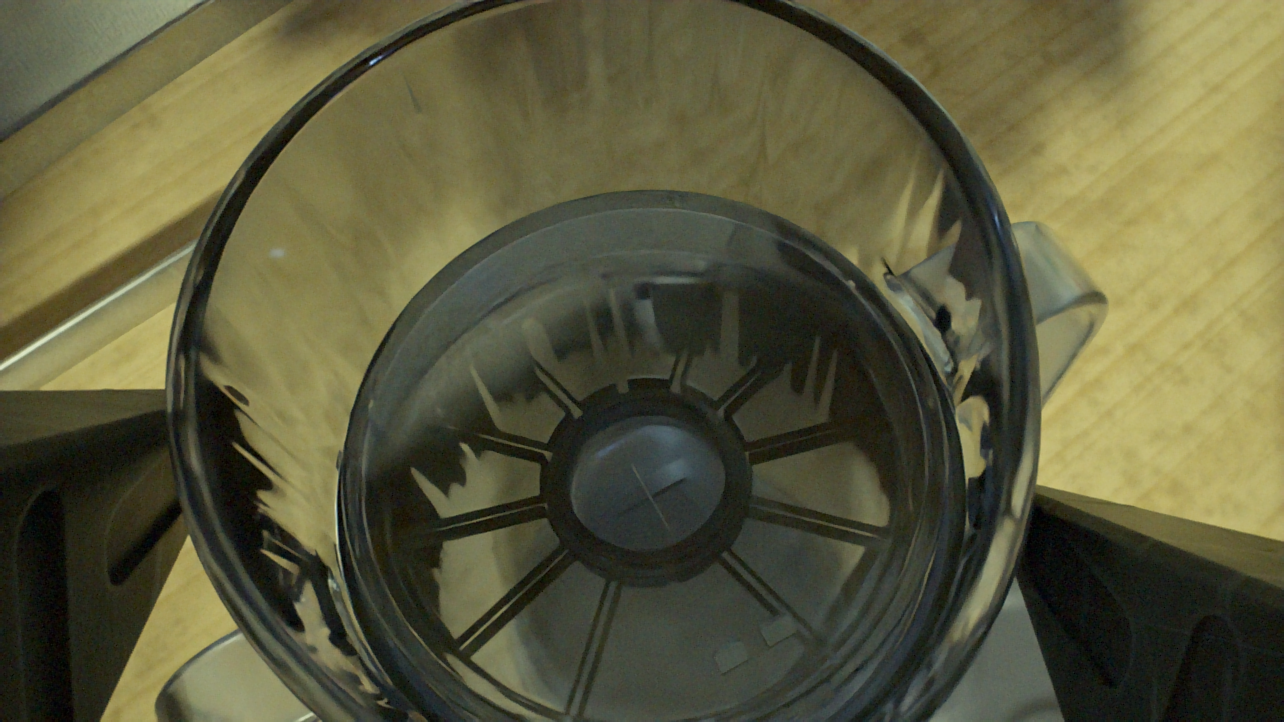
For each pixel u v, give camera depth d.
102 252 0.219
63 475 0.074
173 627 0.191
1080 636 0.098
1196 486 0.200
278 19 0.241
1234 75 0.235
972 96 0.232
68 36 0.219
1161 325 0.212
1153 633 0.085
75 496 0.076
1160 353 0.210
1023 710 0.181
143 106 0.233
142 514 0.092
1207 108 0.232
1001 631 0.186
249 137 0.229
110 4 0.220
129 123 0.231
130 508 0.089
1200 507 0.198
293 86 0.234
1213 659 0.077
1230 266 0.217
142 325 0.213
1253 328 0.212
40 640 0.074
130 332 0.212
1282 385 0.207
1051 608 0.104
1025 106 0.232
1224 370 0.209
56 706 0.077
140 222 0.222
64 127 0.222
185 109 0.232
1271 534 0.196
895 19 0.240
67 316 0.214
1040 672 0.183
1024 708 0.181
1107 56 0.237
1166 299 0.214
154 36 0.234
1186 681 0.080
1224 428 0.204
